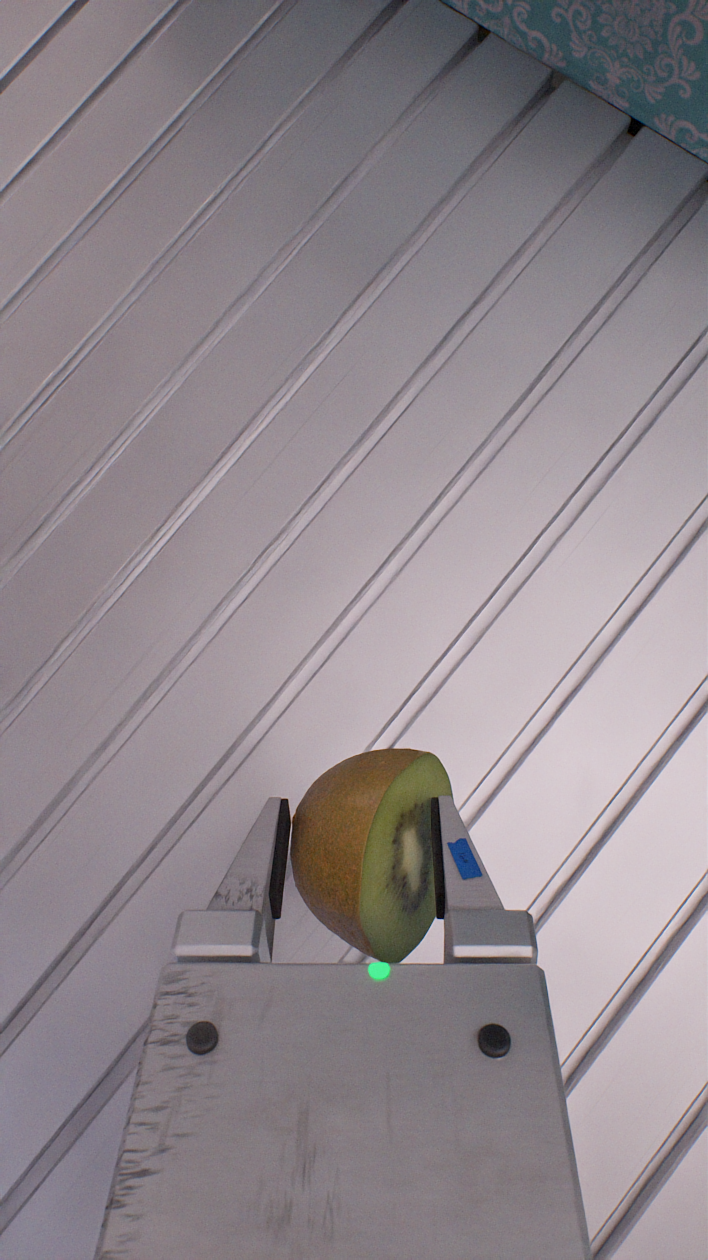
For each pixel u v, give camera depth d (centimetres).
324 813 23.0
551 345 50.4
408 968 18.2
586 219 51.7
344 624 49.6
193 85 55.8
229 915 20.0
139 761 47.9
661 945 45.0
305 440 50.6
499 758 46.4
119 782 47.7
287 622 48.6
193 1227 14.5
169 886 46.5
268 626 48.7
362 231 52.8
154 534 50.4
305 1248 14.2
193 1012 17.6
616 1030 43.4
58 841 47.4
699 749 45.5
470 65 54.3
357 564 48.9
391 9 56.5
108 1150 44.3
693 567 47.3
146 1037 17.3
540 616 47.5
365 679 47.7
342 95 54.7
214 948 19.4
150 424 51.6
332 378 51.2
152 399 52.2
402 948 24.6
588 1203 42.0
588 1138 42.6
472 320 52.4
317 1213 14.6
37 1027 45.7
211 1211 14.7
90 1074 45.0
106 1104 44.7
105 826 47.4
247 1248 14.2
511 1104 15.8
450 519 49.0
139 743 48.1
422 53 54.8
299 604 48.8
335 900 22.6
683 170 51.8
